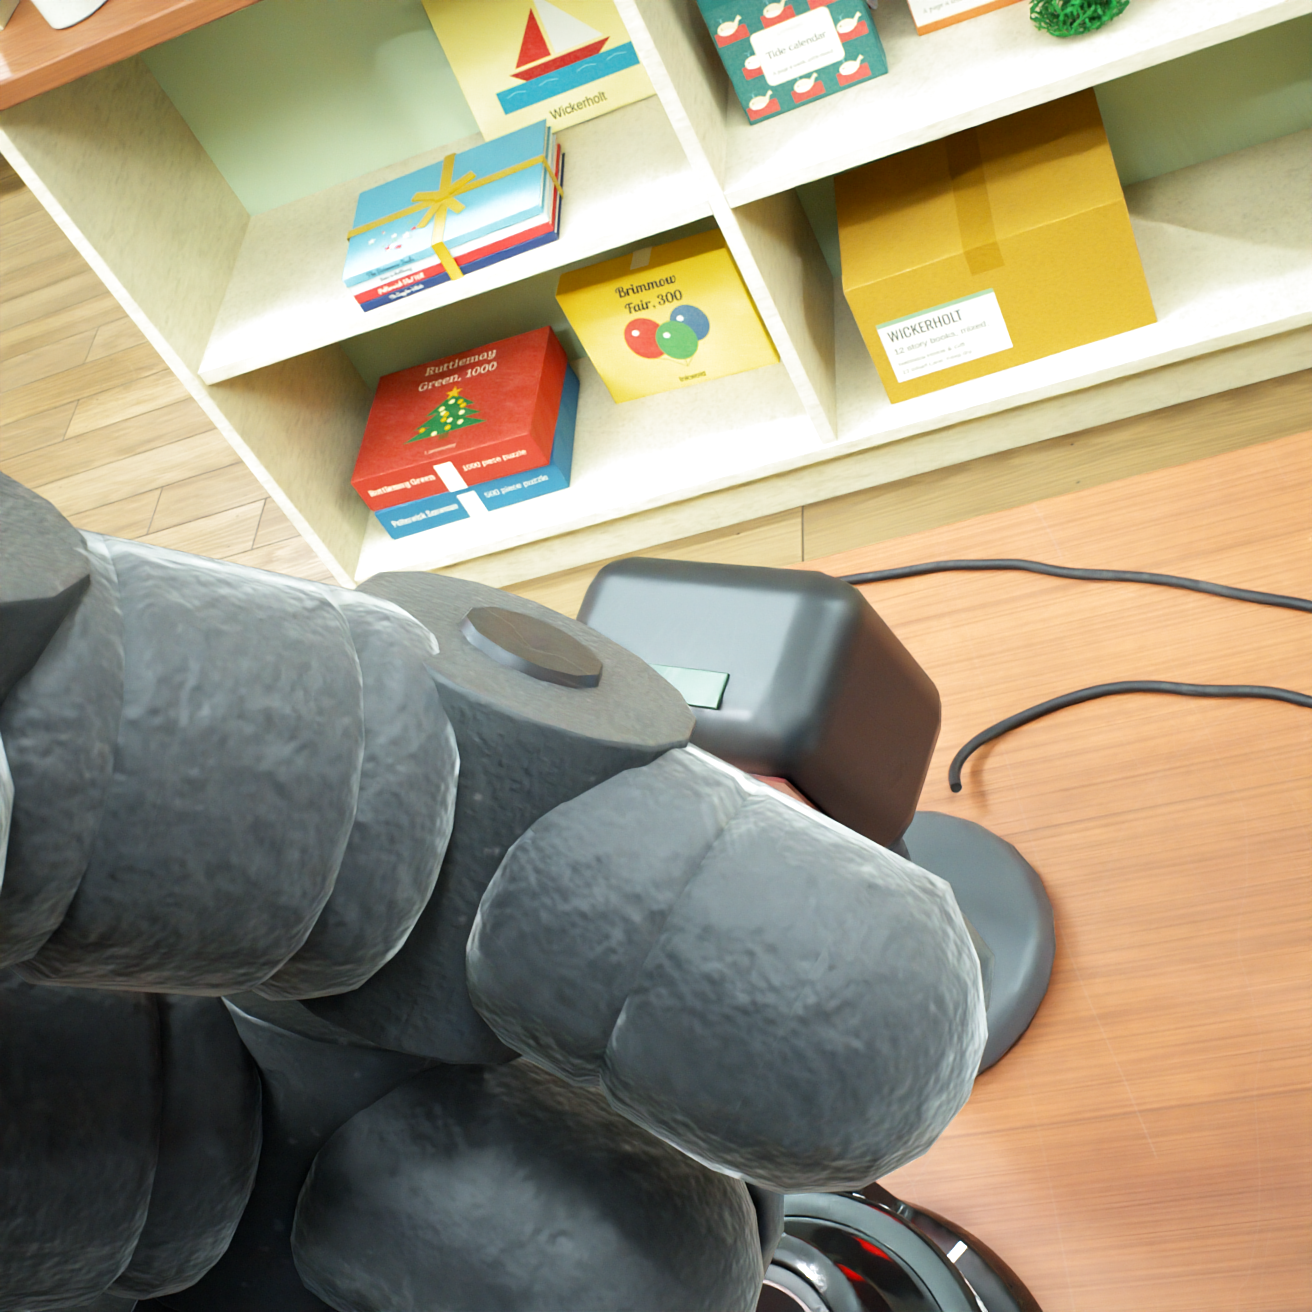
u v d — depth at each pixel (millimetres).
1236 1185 485
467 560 2244
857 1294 445
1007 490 2004
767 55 1780
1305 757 560
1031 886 556
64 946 61
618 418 2217
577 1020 68
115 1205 73
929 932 67
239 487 2697
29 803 57
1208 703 588
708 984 66
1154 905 549
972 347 1948
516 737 67
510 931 68
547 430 2145
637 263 2087
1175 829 563
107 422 3007
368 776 64
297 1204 79
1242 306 1877
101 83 1959
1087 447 1994
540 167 1870
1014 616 648
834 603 442
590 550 2215
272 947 64
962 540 683
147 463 2861
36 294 3462
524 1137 77
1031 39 1723
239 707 61
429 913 69
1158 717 593
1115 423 2000
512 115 2001
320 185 2163
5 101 1733
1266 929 528
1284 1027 507
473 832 68
